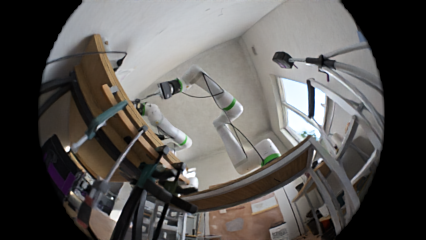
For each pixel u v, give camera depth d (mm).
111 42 260
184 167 320
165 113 2752
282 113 2101
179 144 887
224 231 1220
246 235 986
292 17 468
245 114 2820
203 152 3458
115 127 294
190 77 624
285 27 658
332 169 150
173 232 686
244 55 2105
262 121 2941
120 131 302
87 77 189
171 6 293
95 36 126
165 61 1256
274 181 434
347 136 204
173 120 2859
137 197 150
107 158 400
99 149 367
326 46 340
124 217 174
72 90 133
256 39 1386
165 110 2710
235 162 630
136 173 312
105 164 442
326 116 674
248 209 1487
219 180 2463
